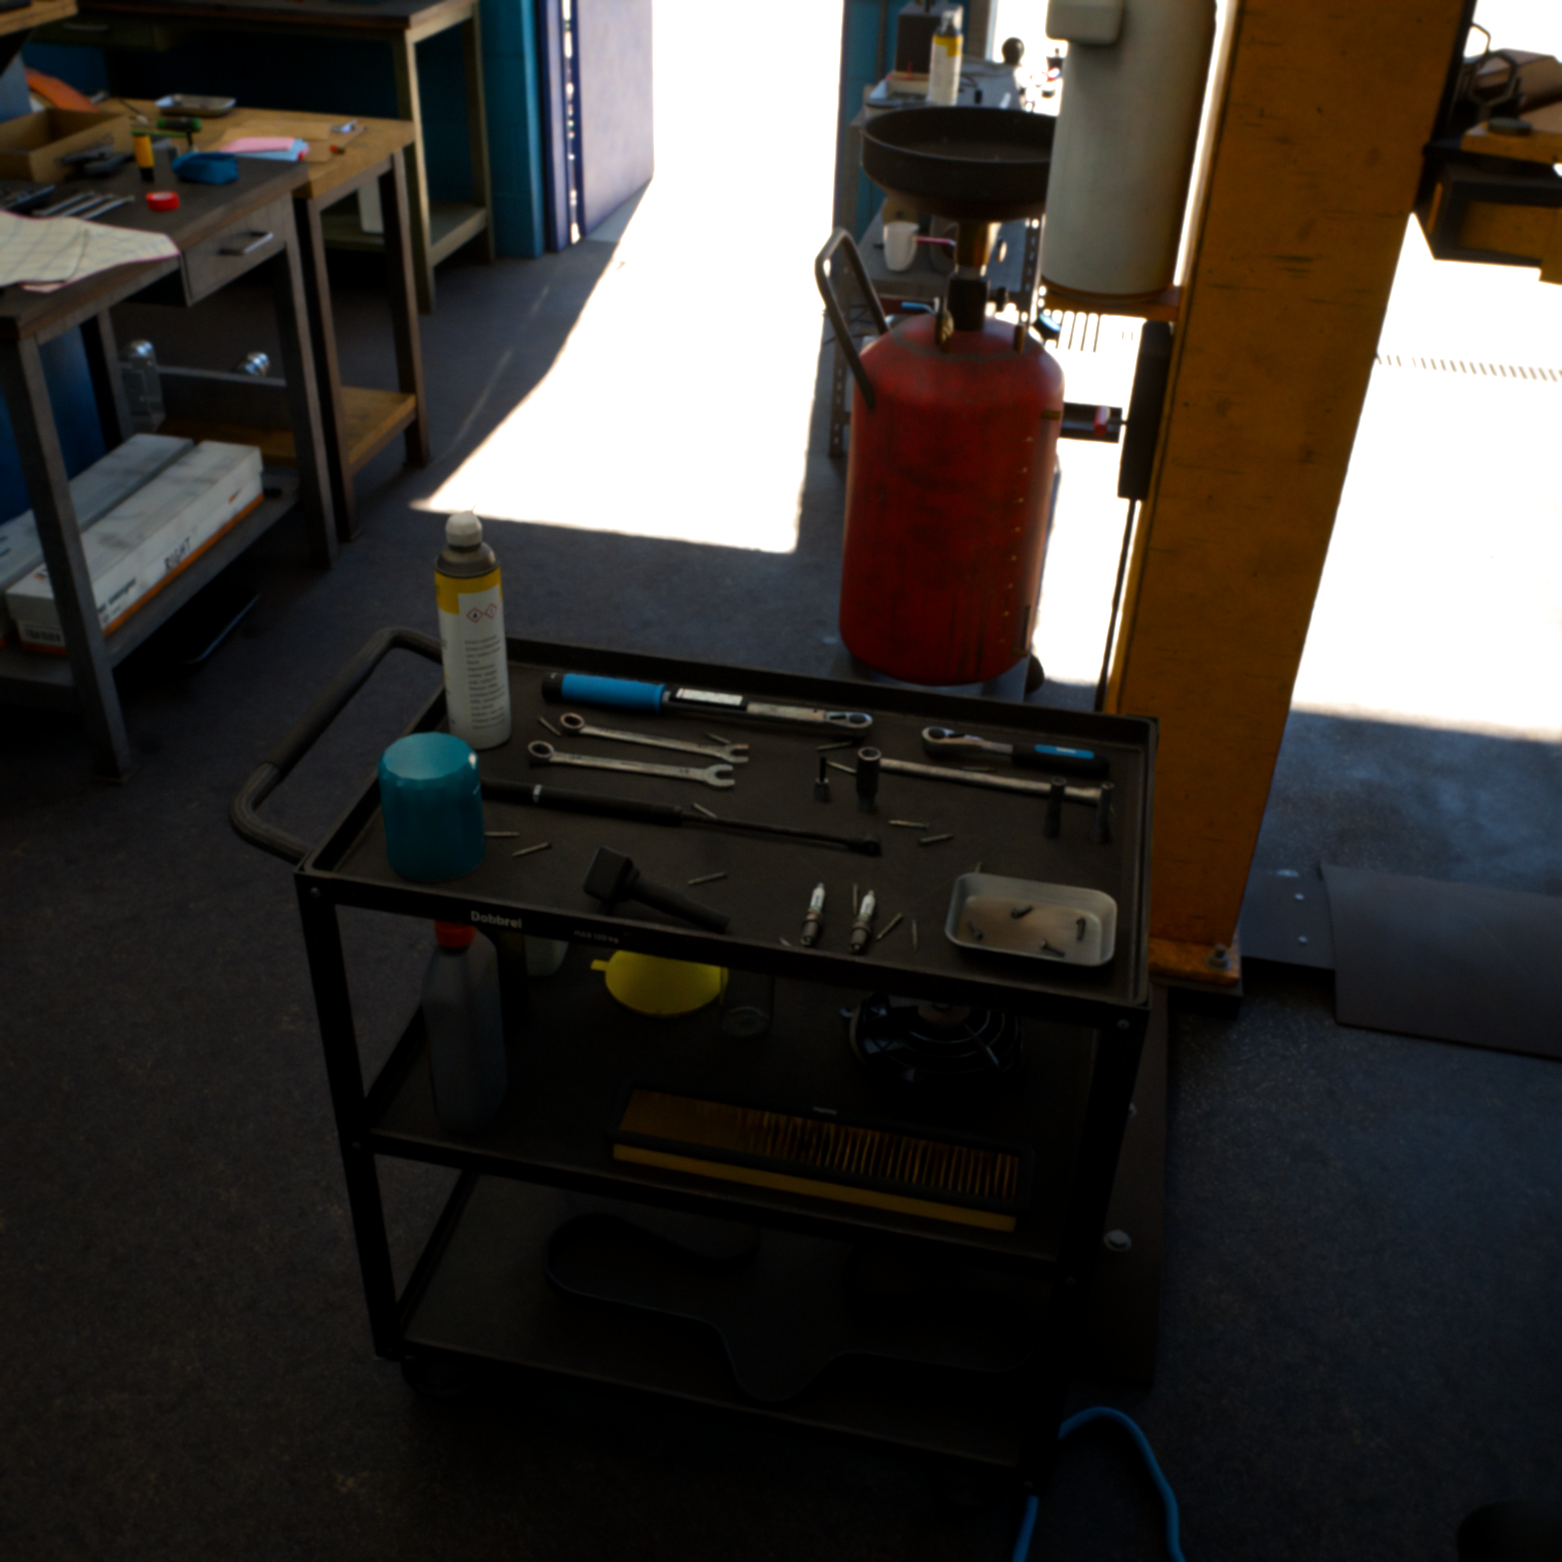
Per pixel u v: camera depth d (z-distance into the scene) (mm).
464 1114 1711
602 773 1706
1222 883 2578
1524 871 2958
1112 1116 1443
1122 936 1504
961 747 1729
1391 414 4820
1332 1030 2595
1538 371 5157
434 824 1508
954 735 1732
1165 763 2481
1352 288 2046
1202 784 2487
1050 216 2194
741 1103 1722
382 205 3971
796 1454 1954
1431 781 3196
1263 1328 2119
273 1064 2478
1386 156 1955
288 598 3715
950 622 3004
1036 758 1718
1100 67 2041
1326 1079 2503
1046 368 2848
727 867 1577
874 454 2899
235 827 1539
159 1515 1871
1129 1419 1990
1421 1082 2502
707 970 1921
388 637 1827
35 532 3229
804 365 5051
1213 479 2220
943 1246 1595
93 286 2734
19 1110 2388
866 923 1488
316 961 1556
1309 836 3033
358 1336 2078
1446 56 1884
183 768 3135
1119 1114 1440
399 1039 1799
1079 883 1568
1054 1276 1573
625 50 6260
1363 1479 1943
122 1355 2047
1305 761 3245
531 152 5696
